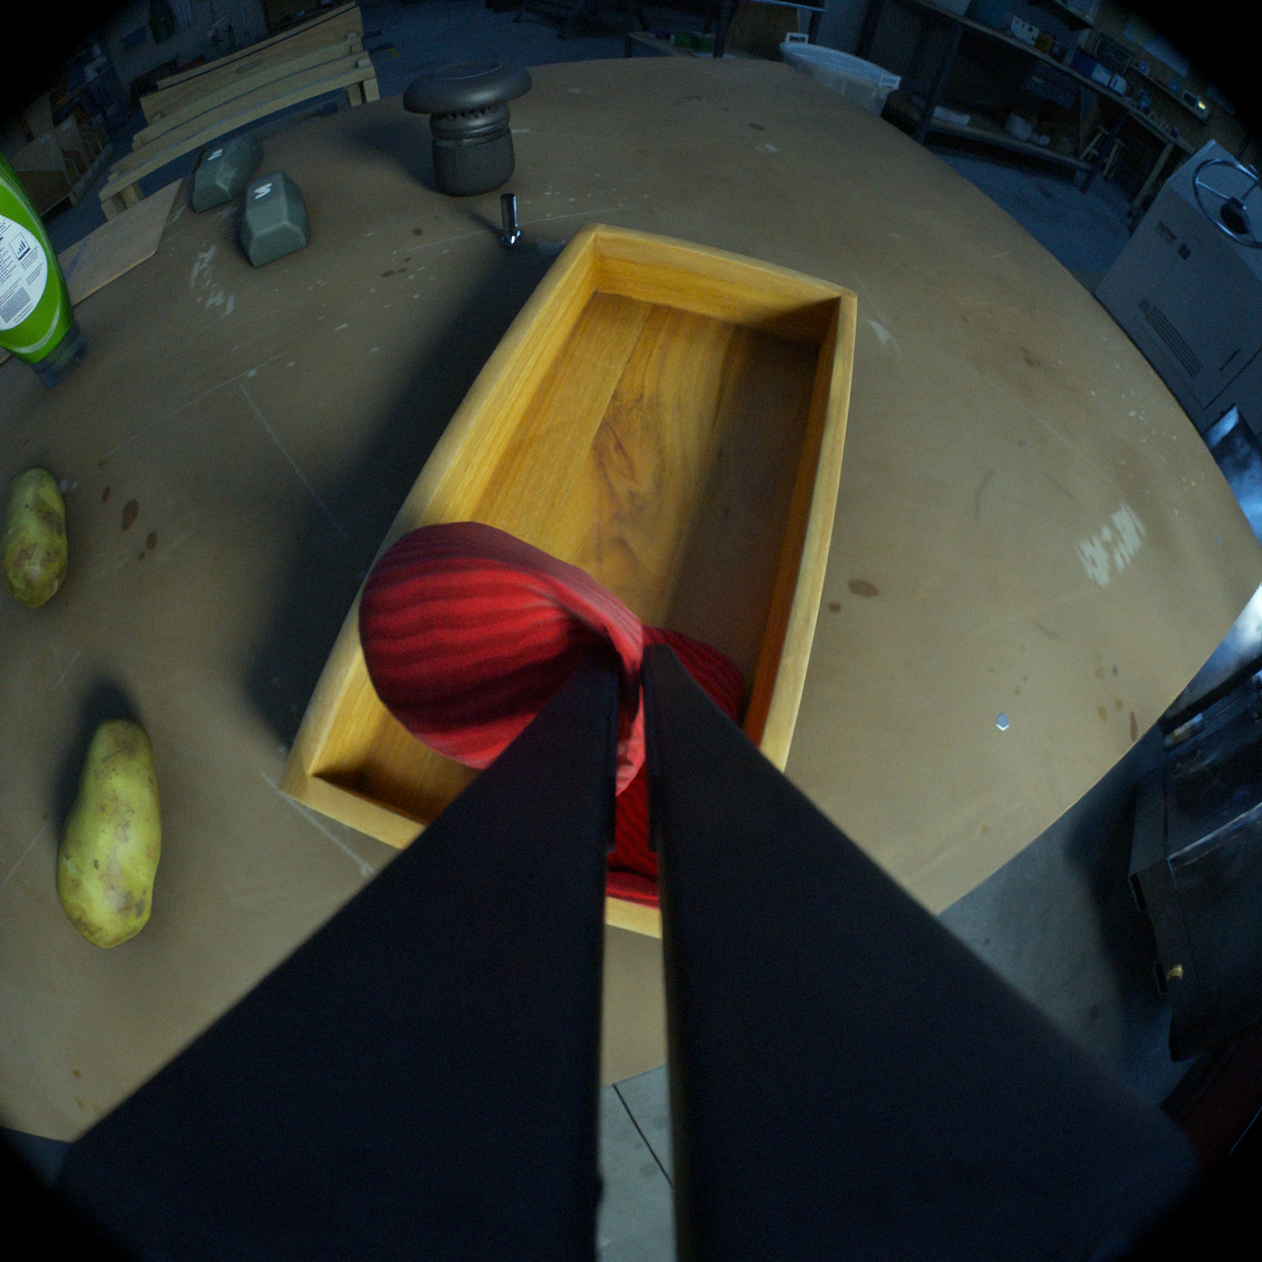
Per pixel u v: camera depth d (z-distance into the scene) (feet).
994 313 1.182
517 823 0.200
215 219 1.233
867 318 1.108
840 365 0.811
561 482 0.867
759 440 0.915
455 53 7.855
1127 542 0.964
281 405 0.952
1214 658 2.825
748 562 0.837
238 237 1.179
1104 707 0.832
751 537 0.852
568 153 1.316
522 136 1.361
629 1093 2.697
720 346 0.987
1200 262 3.143
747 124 1.478
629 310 1.011
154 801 0.623
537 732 0.261
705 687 0.732
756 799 0.215
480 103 0.905
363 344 1.009
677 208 1.216
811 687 0.820
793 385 0.965
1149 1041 2.638
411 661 0.309
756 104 1.575
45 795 0.670
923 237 1.282
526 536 0.834
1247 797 1.877
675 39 5.744
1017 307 1.212
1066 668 0.853
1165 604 0.920
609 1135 2.588
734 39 6.262
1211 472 1.104
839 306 0.868
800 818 0.203
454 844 0.187
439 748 0.314
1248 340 3.028
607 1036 0.646
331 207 1.211
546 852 0.186
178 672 0.771
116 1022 0.555
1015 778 0.784
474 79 0.868
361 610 0.324
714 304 0.989
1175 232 3.258
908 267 1.208
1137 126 7.234
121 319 1.073
